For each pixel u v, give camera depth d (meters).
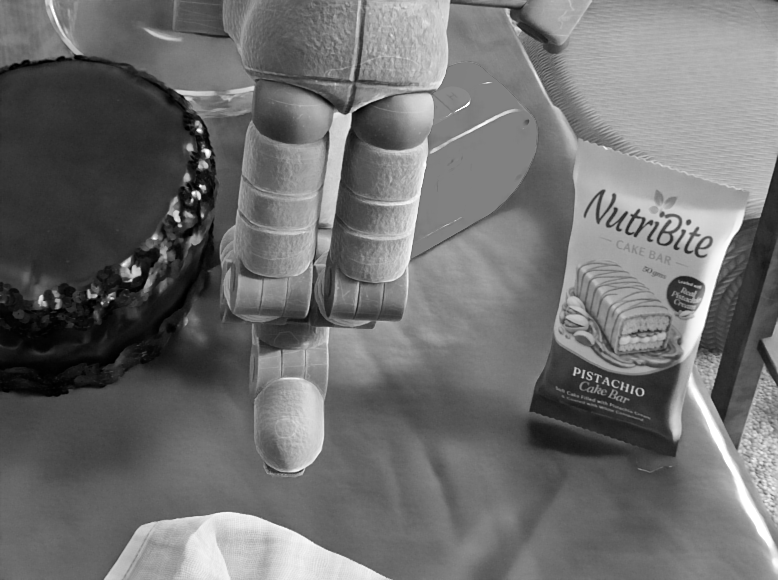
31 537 0.921
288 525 0.933
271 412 0.658
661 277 0.867
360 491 0.947
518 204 1.076
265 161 0.580
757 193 1.877
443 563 0.922
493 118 1.011
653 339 0.897
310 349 0.667
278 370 0.662
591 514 0.945
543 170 1.090
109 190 0.970
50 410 0.971
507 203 1.077
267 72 0.570
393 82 0.570
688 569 0.923
